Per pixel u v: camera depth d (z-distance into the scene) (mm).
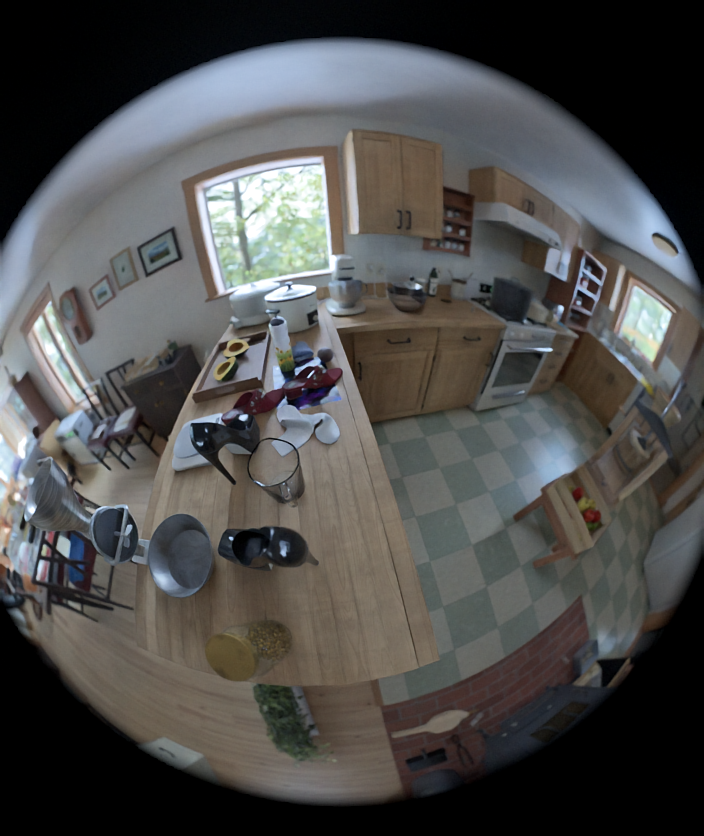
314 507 458
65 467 1366
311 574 358
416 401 1647
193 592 277
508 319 1204
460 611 811
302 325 1036
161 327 1322
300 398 709
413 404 1666
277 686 478
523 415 1771
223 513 448
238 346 943
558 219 653
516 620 657
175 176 498
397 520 425
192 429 361
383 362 1337
